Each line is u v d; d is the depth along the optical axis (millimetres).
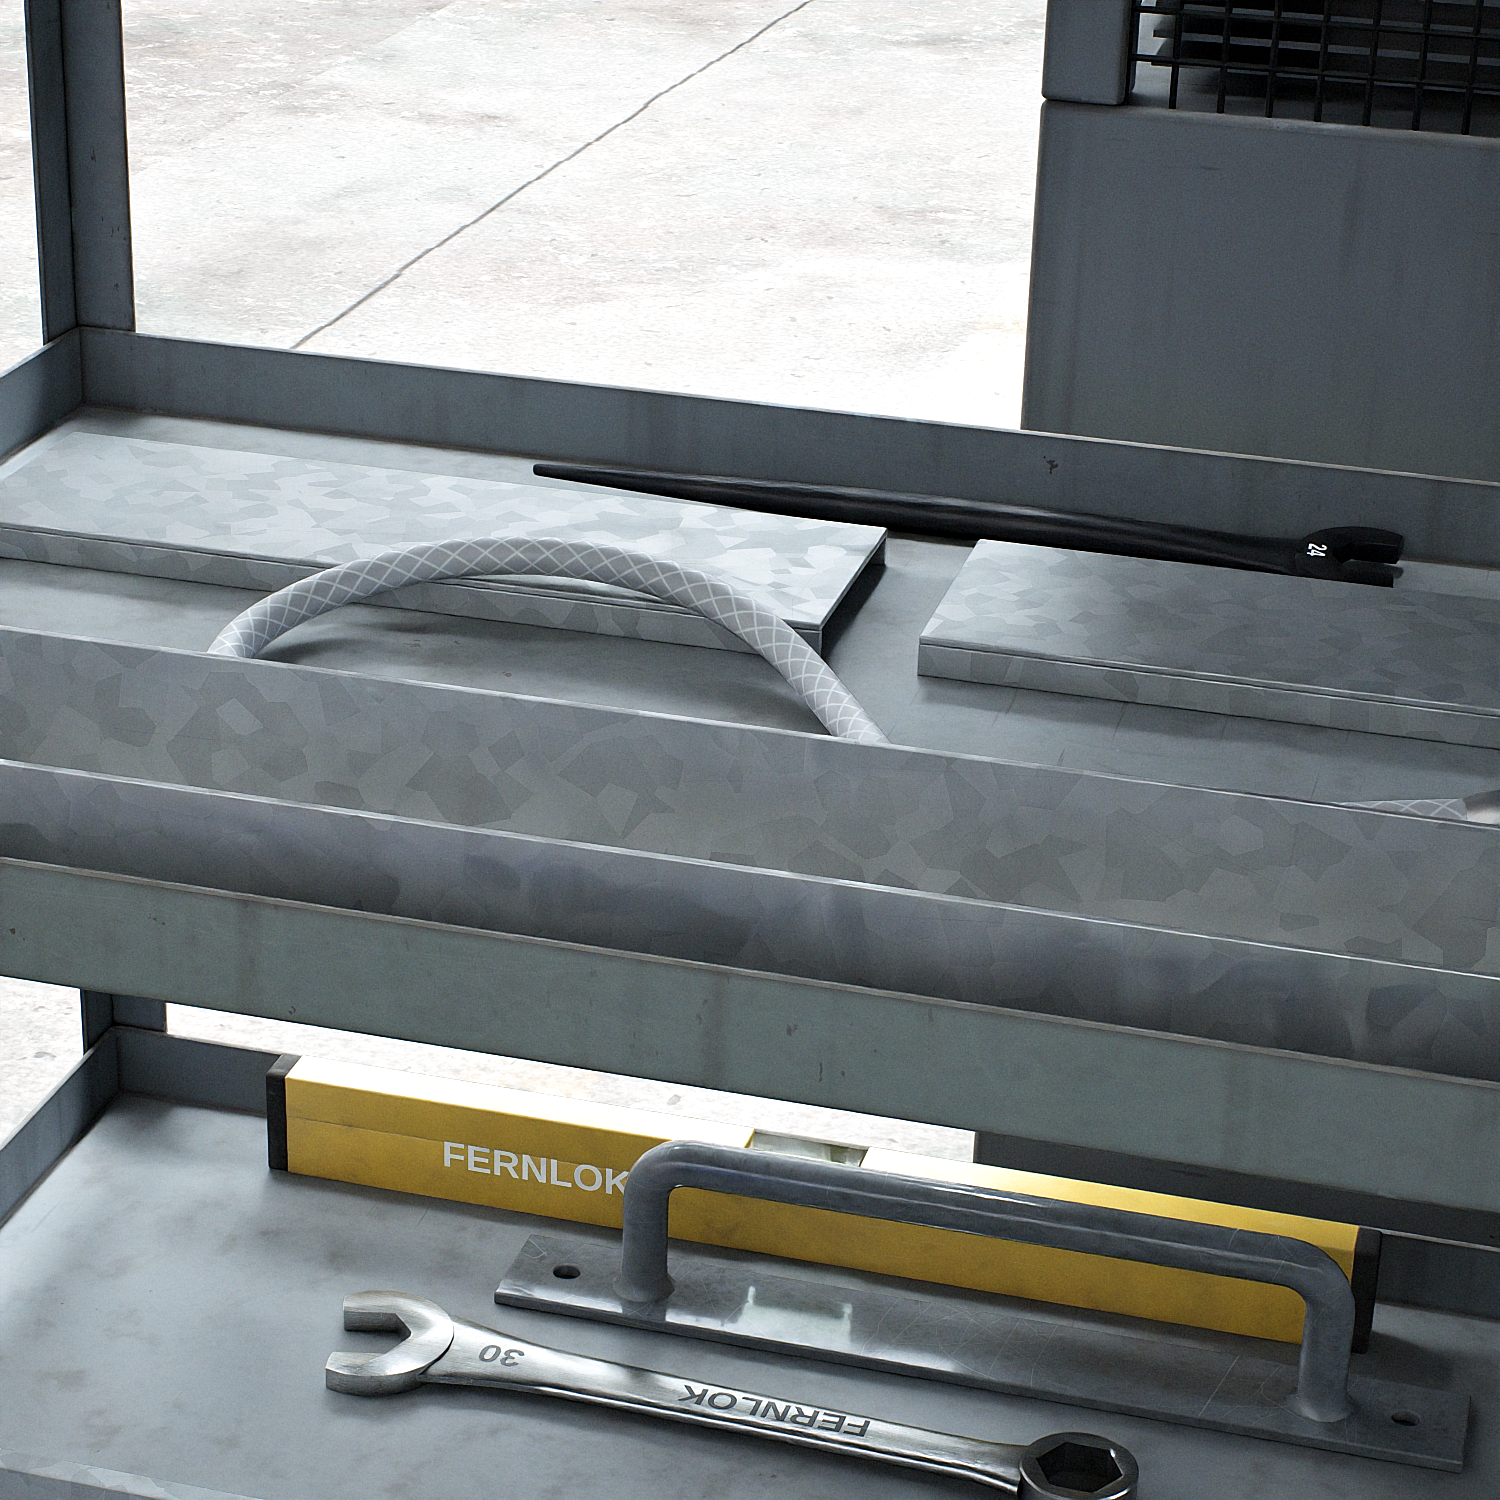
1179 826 1010
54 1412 1364
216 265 3405
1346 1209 1569
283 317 3244
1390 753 1158
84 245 1440
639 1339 1424
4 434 1397
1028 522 1327
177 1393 1378
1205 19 1447
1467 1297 1456
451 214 3614
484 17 4568
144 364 1451
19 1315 1427
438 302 3306
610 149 3902
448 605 1249
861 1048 918
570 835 1066
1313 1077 886
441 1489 1324
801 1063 925
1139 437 1452
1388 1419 1376
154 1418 1362
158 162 3785
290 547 1269
